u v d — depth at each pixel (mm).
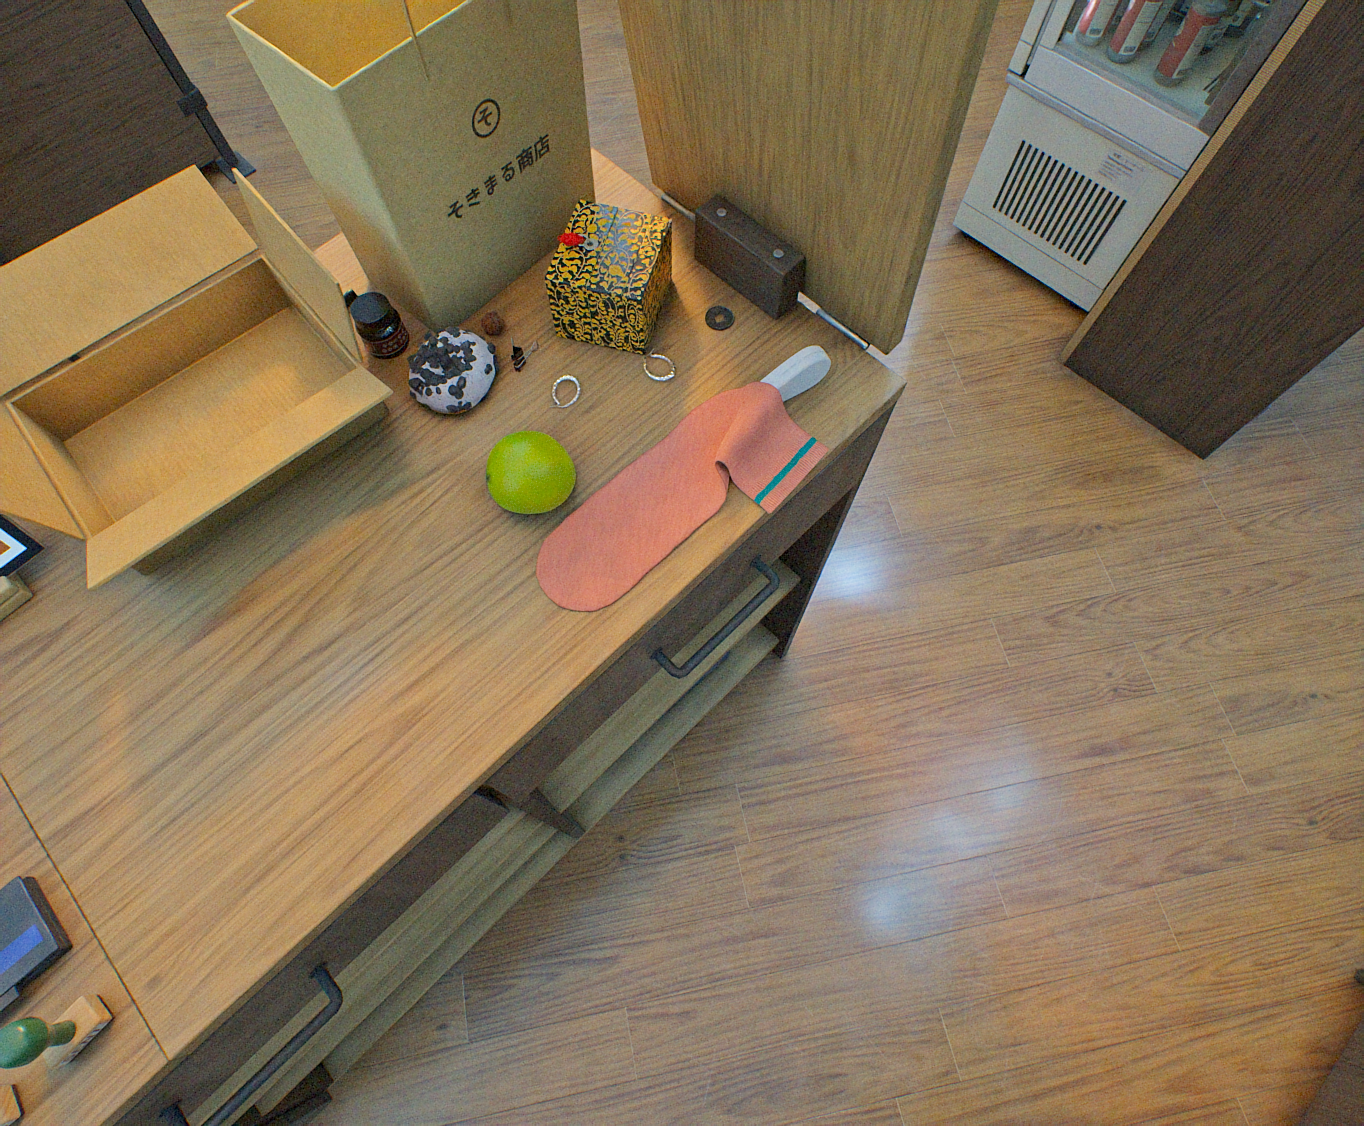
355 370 623
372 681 593
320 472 670
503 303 741
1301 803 1351
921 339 1774
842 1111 1186
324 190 650
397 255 639
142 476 667
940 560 1552
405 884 618
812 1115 1185
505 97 603
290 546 641
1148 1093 1187
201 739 578
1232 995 1237
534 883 1250
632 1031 1235
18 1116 479
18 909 519
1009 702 1434
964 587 1527
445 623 611
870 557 1558
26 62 1593
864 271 630
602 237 672
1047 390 1710
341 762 569
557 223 746
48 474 599
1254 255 1297
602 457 670
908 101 469
